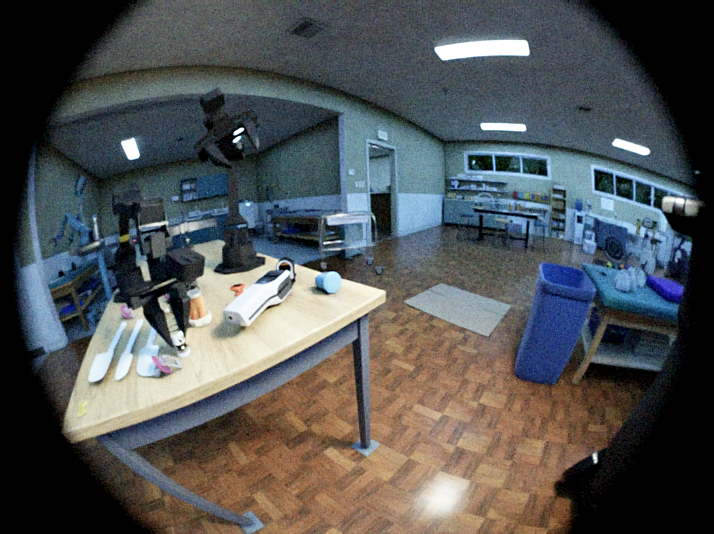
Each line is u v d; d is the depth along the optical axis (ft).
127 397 0.425
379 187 30.213
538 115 9.310
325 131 13.740
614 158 8.775
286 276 1.627
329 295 1.690
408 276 9.073
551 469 1.029
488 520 0.759
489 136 17.662
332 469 1.985
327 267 10.256
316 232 14.075
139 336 0.907
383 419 2.898
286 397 3.328
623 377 1.540
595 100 3.863
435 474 1.765
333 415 3.002
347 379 3.857
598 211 12.285
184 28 1.975
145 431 0.452
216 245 4.032
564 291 2.407
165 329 0.753
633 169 7.096
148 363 0.685
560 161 14.211
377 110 13.268
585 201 13.279
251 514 0.978
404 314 6.180
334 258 12.099
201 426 2.222
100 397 0.301
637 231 7.917
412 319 5.890
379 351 4.668
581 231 13.669
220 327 1.201
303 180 16.388
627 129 3.689
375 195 20.523
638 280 1.611
